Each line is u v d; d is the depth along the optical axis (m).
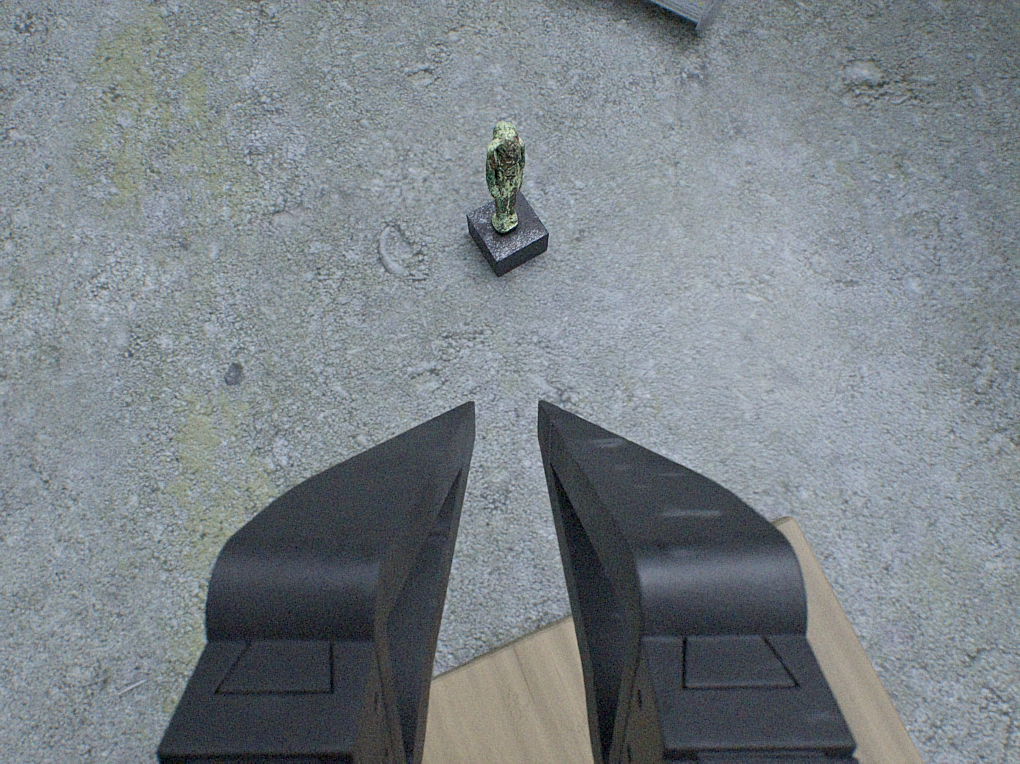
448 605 0.348
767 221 0.407
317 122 0.428
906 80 0.433
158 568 0.354
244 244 0.405
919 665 0.339
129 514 0.362
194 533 0.359
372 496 0.087
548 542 0.356
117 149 0.424
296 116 0.429
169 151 0.423
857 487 0.363
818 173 0.415
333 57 0.441
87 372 0.384
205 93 0.434
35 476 0.368
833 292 0.394
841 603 0.347
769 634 0.070
